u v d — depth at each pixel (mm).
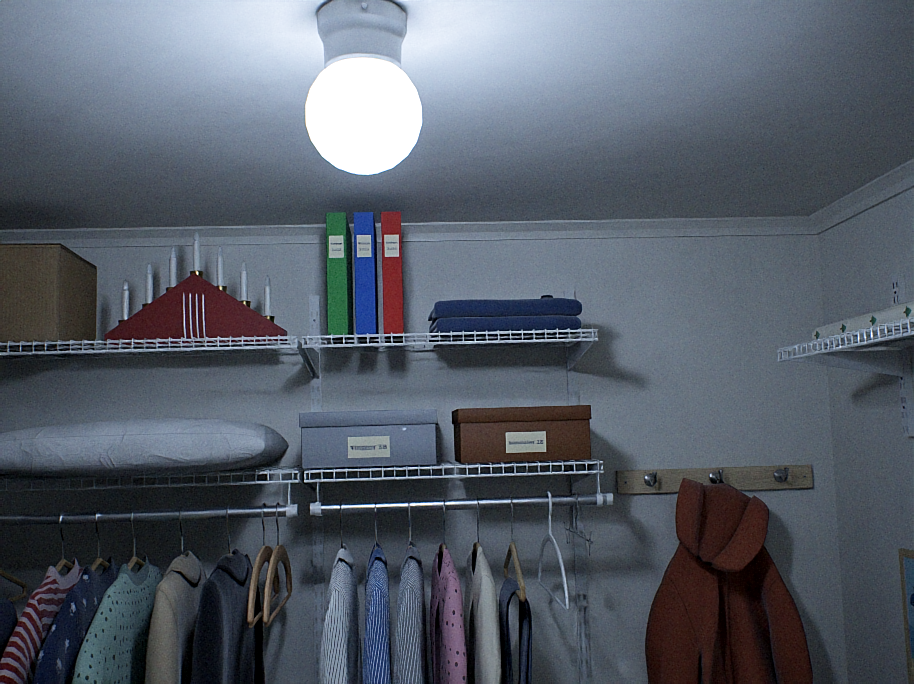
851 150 1998
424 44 1396
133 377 2511
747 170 2129
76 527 2467
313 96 1236
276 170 2021
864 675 2441
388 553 2503
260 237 2547
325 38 1265
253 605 1932
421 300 2571
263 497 2499
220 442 2005
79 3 1236
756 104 1697
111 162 1929
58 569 2065
